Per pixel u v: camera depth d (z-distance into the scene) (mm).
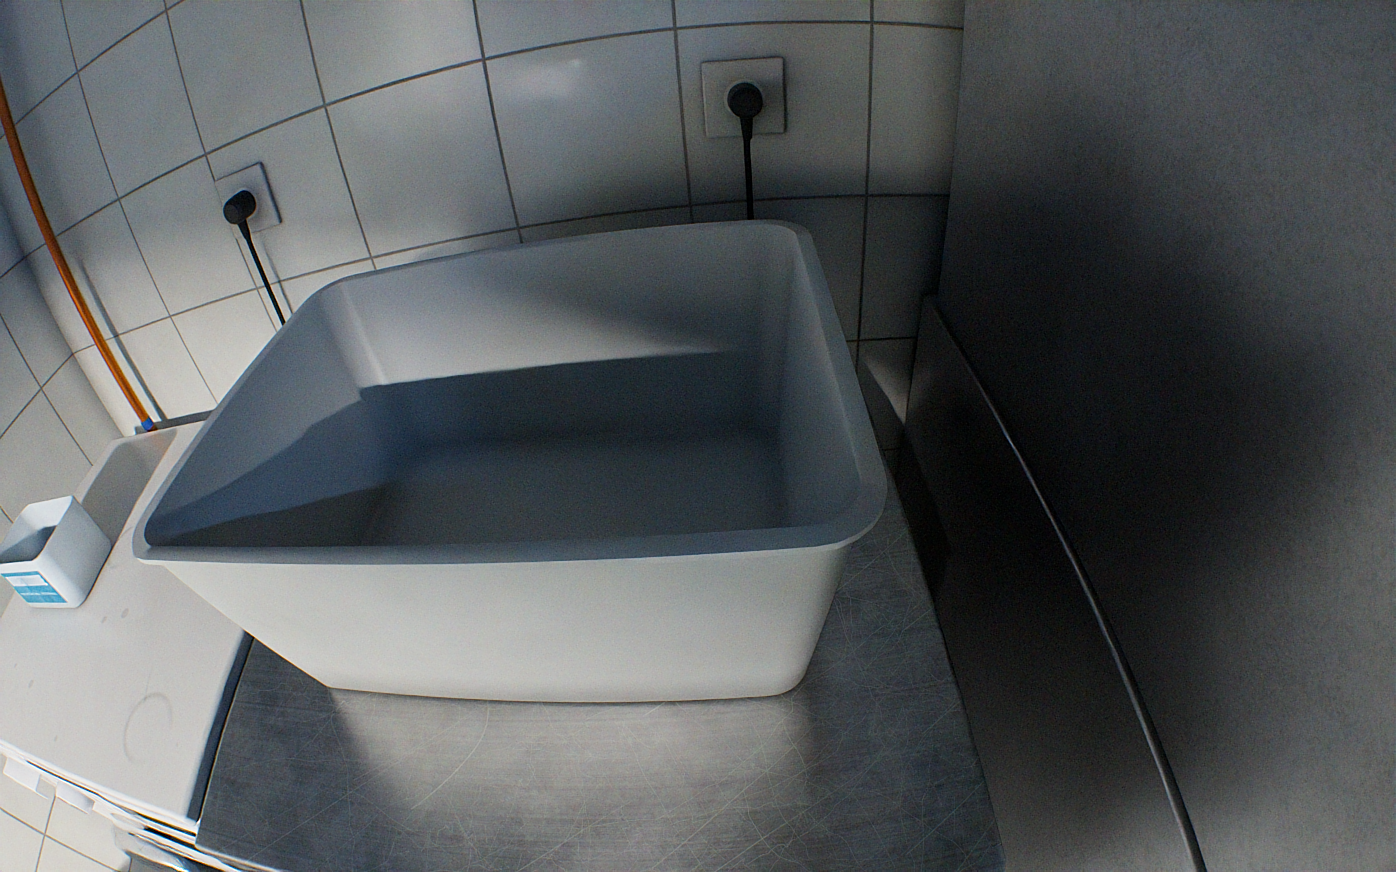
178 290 601
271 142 513
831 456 333
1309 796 186
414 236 632
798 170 639
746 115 555
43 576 376
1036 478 505
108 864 477
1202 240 263
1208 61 218
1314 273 190
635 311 521
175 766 321
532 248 479
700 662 346
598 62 535
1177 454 310
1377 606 164
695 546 247
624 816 340
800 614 307
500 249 482
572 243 480
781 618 307
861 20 527
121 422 721
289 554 245
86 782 283
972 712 666
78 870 408
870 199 669
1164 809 298
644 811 343
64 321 568
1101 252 363
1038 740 492
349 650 333
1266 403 233
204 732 350
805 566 270
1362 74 132
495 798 345
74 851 417
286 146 521
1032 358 488
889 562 481
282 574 262
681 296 516
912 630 434
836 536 248
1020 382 517
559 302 511
